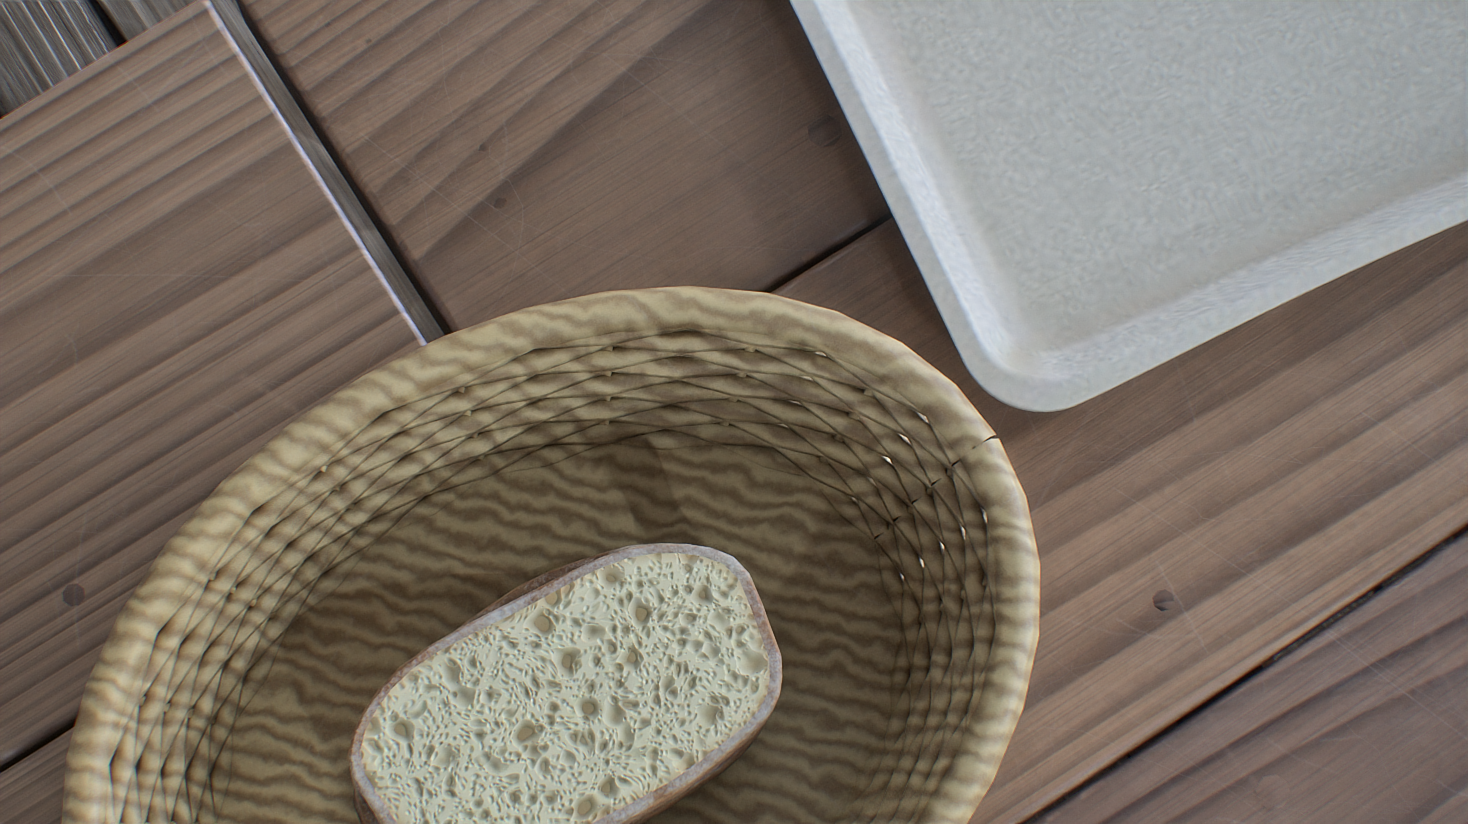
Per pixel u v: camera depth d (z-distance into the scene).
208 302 0.820
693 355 0.768
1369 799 0.795
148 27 1.638
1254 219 0.828
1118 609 0.805
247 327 0.819
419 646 0.794
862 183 0.831
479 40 0.838
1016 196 0.829
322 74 0.835
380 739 0.732
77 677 0.797
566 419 0.789
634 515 0.802
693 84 0.836
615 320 0.748
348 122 0.832
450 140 0.832
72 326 0.818
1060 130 0.833
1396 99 0.837
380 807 0.728
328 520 0.774
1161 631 0.804
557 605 0.740
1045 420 0.816
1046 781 0.794
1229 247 0.826
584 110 0.834
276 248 0.824
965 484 0.750
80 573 0.803
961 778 0.723
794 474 0.806
